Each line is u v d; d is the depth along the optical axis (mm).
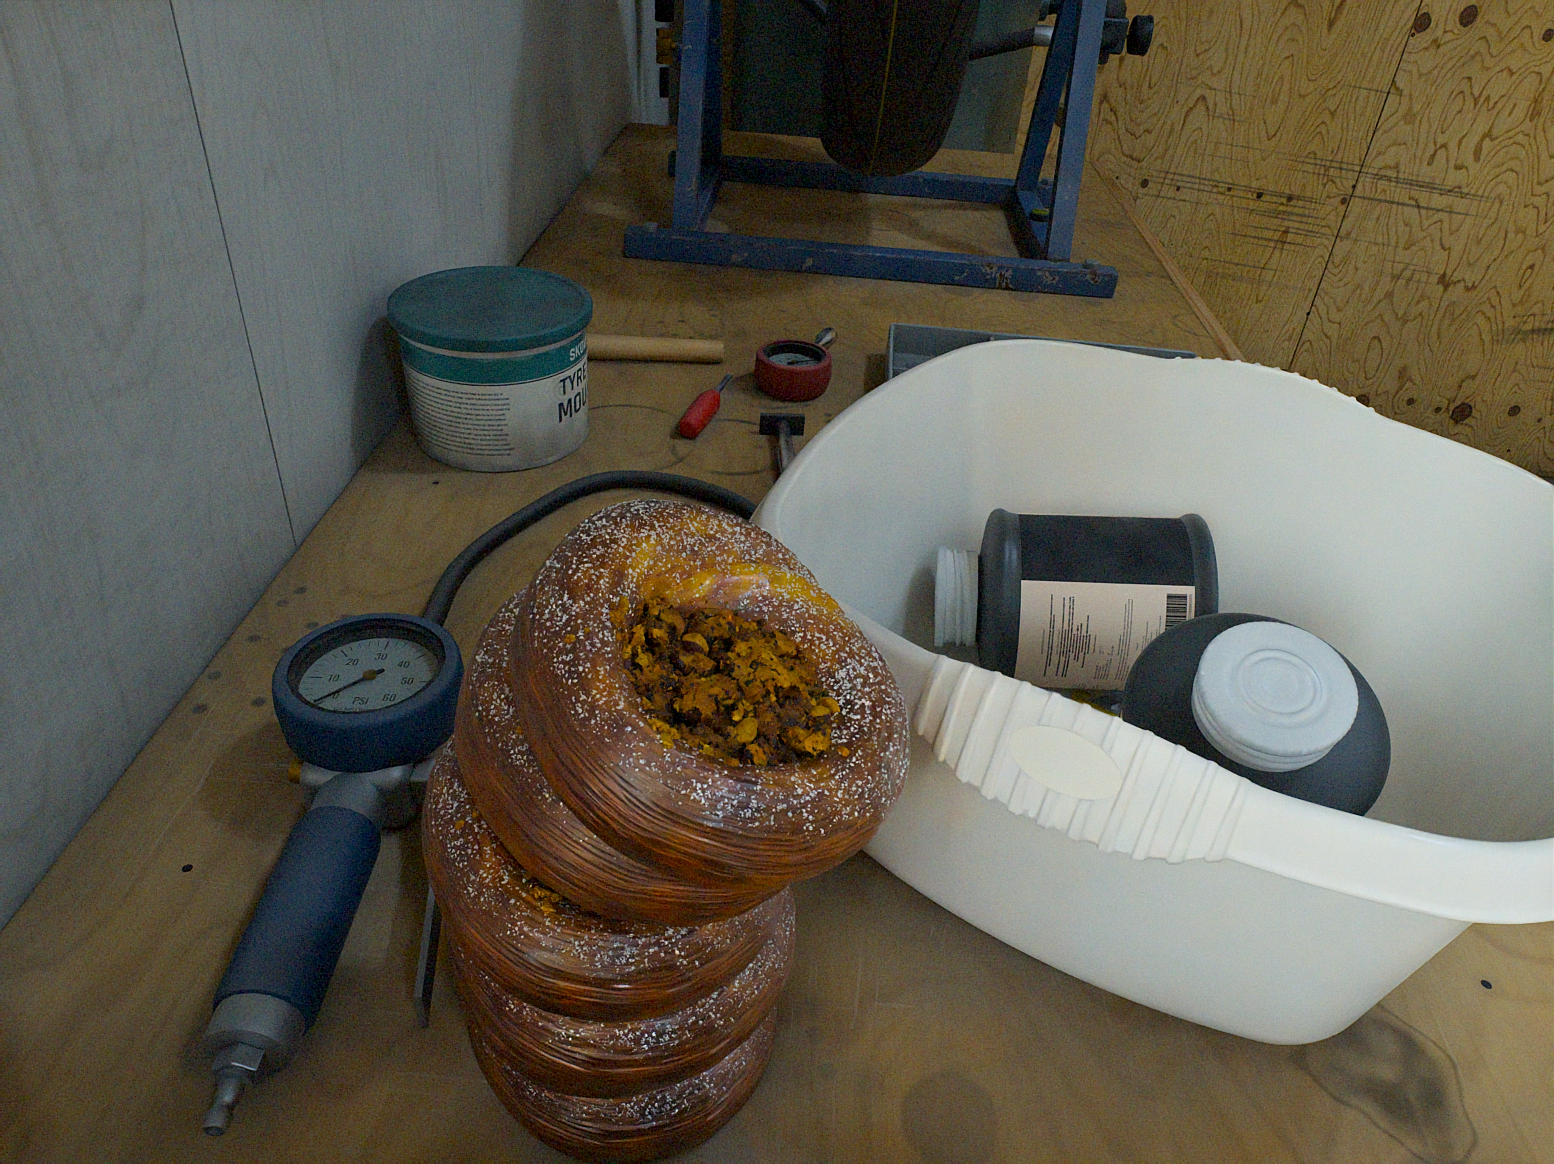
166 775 472
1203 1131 371
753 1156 354
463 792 292
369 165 678
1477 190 2354
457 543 633
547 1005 276
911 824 401
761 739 255
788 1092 373
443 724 450
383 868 439
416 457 712
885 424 493
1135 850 300
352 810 421
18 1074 360
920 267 1044
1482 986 428
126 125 441
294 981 362
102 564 450
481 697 273
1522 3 2151
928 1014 401
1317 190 2373
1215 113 2296
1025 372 553
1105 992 414
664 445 748
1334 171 2349
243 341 546
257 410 566
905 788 389
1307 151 2329
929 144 973
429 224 791
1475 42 2194
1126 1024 403
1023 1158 360
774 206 1231
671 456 736
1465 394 2621
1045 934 391
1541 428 2660
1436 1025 412
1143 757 297
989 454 566
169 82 467
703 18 1015
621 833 239
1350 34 2198
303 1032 366
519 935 269
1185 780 295
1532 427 2660
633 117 1566
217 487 533
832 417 801
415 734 438
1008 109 1771
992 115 1743
